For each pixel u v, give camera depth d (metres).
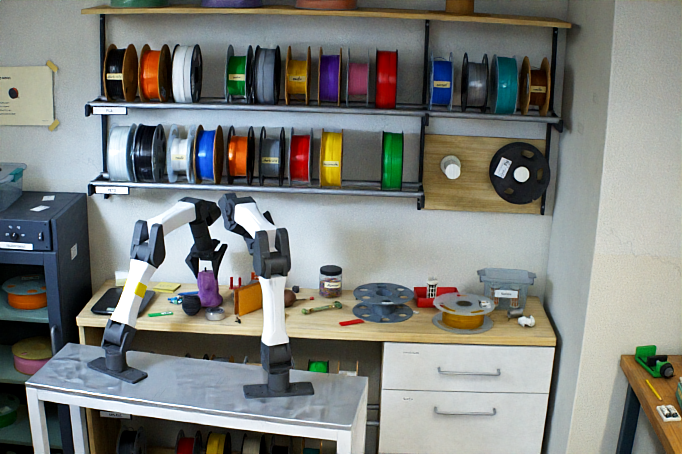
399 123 3.098
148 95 2.919
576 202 2.792
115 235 3.257
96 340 3.112
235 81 2.885
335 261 3.252
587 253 2.624
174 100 2.919
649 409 2.300
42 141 3.164
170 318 2.954
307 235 3.228
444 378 2.938
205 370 2.767
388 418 2.988
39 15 3.030
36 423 2.659
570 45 2.909
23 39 3.057
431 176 3.126
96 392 2.593
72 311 3.063
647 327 2.609
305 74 2.881
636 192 2.491
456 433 2.996
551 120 2.871
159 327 2.925
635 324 2.608
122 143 2.944
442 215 3.187
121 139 2.949
